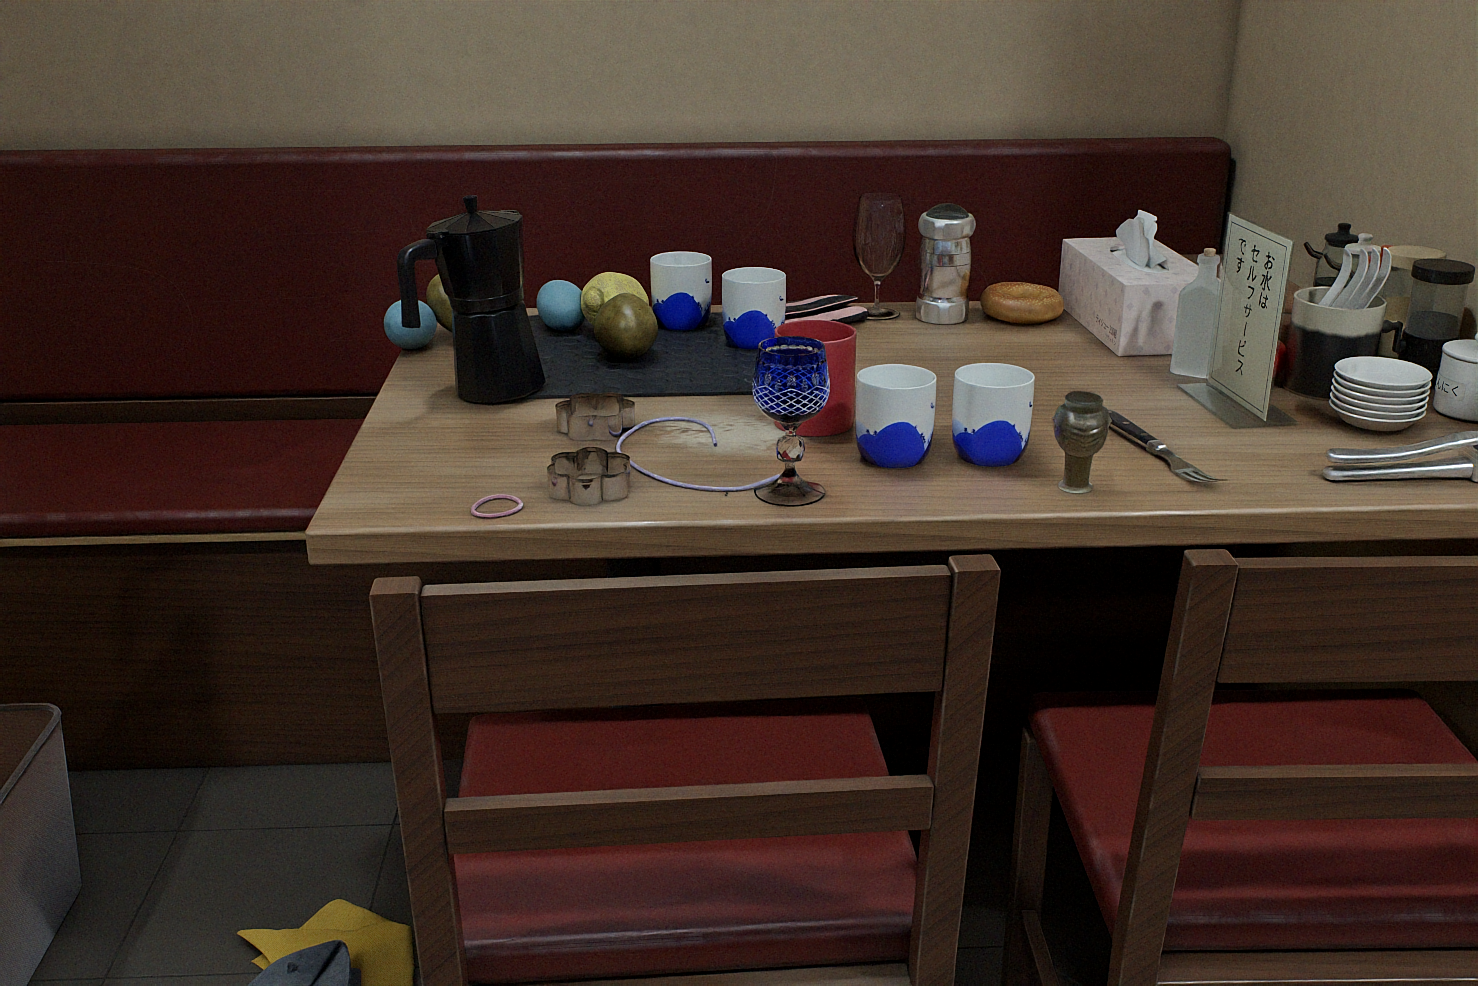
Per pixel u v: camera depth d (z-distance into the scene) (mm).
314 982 1754
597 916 1215
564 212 2279
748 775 1405
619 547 1274
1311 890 1244
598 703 1025
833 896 1238
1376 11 1856
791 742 1459
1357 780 1095
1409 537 1308
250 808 2118
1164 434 1464
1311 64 2043
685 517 1278
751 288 1678
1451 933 1223
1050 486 1340
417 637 983
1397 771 1100
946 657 1031
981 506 1298
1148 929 1171
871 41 2281
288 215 2260
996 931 1866
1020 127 2343
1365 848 1297
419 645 987
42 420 2367
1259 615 1026
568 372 1640
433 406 1548
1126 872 1172
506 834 1071
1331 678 1052
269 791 2158
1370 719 1495
